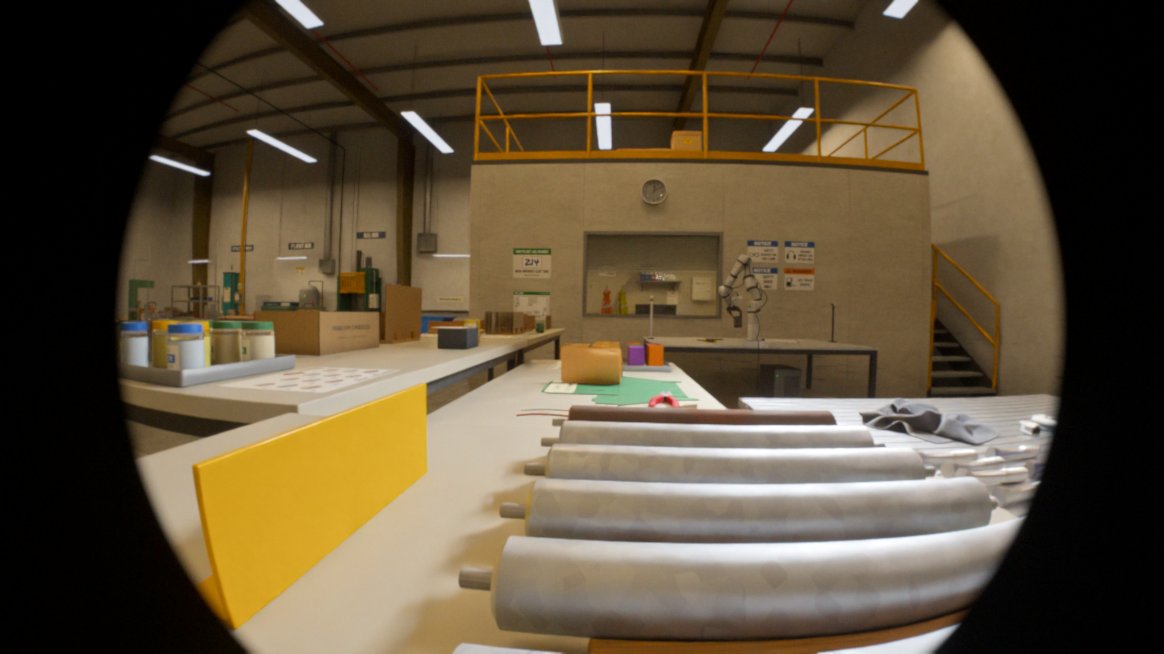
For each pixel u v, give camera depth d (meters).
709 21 7.640
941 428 0.850
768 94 10.547
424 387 0.326
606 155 4.735
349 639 0.145
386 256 13.492
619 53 9.310
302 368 0.879
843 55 8.064
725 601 0.133
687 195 4.653
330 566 0.194
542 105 12.017
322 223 13.614
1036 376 3.872
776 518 0.191
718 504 0.197
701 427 0.323
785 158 4.607
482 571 0.154
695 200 4.649
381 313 1.629
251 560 0.151
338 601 0.168
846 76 8.036
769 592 0.134
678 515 0.195
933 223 5.775
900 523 0.186
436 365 1.004
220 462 0.141
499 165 4.778
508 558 0.146
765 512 0.193
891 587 0.130
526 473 0.272
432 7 7.641
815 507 0.193
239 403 0.545
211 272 13.971
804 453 0.260
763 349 3.338
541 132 13.066
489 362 1.575
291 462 0.181
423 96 11.147
